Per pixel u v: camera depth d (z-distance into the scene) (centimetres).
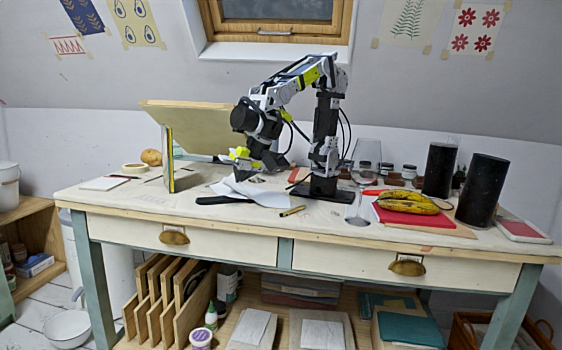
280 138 154.1
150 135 165.2
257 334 115.4
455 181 120.4
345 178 128.0
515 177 140.0
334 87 89.3
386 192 89.4
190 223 84.3
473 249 73.0
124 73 141.8
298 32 128.3
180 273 114.1
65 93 159.0
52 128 174.8
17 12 117.6
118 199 88.1
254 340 112.2
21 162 185.8
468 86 118.2
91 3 112.4
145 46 127.5
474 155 80.0
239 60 126.6
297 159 155.5
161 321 108.3
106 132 169.2
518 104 119.7
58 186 185.1
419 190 118.2
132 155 170.2
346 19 117.7
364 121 143.8
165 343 111.2
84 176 179.5
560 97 111.8
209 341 111.2
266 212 85.1
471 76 114.2
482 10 92.8
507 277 76.5
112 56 134.1
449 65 112.4
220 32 133.8
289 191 106.5
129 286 159.2
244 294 151.7
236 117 73.3
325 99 93.1
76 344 130.6
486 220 79.5
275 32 125.7
